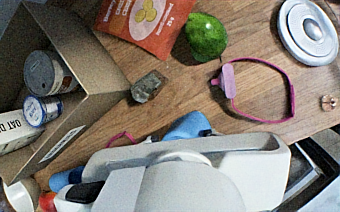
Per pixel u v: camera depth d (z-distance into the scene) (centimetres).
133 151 21.0
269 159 12.1
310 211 28.1
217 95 26.9
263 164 12.4
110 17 28.7
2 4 28.6
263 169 12.6
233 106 24.3
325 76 16.3
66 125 30.0
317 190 27.1
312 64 16.0
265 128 24.8
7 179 46.5
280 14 15.5
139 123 35.8
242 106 25.5
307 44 14.9
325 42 12.9
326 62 14.3
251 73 22.9
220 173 10.8
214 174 10.4
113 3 27.3
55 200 14.0
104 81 27.5
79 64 25.0
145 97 29.9
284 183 12.9
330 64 14.9
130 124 36.8
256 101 24.1
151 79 27.9
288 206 33.6
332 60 13.6
